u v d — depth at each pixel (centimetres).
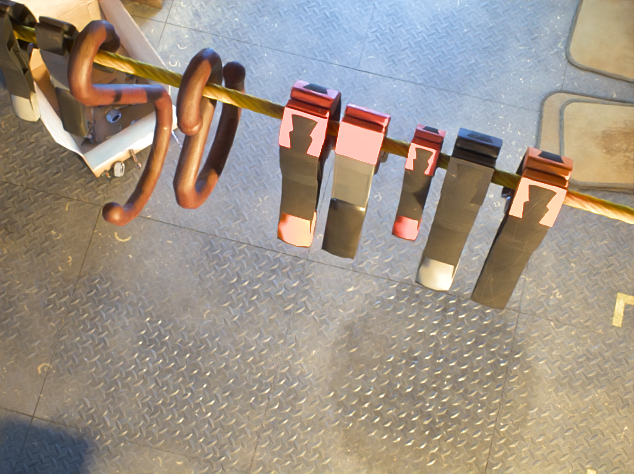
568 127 259.3
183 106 53.0
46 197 255.0
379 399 239.8
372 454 235.9
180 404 239.3
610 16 269.9
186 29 269.4
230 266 249.6
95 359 242.6
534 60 266.8
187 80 52.6
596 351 243.3
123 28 245.8
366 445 236.5
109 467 234.9
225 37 268.9
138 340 244.0
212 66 53.6
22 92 59.5
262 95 263.6
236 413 238.7
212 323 245.3
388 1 272.1
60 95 58.5
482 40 268.6
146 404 239.3
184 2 271.9
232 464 235.2
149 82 261.5
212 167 65.2
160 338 244.1
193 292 247.6
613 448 236.4
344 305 246.7
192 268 249.4
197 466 235.0
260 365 242.2
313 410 239.0
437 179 256.6
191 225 252.8
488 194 255.4
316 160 53.0
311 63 266.4
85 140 257.9
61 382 240.9
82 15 256.8
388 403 239.5
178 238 251.8
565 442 236.8
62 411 238.8
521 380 241.2
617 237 252.0
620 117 260.2
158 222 253.0
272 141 259.7
